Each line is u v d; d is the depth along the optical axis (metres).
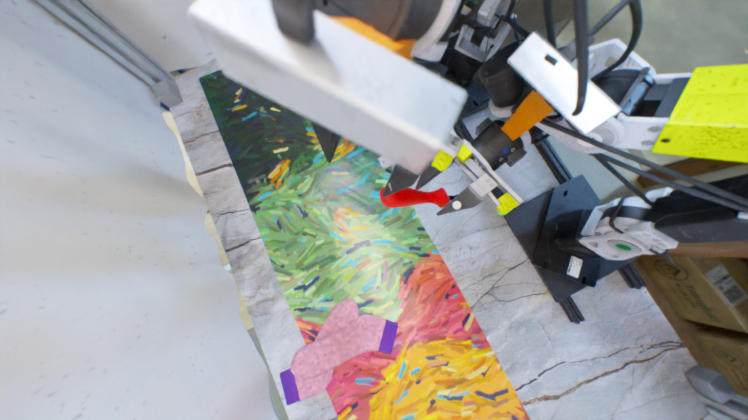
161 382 0.292
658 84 0.220
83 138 0.351
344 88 0.072
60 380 0.215
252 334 1.202
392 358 0.474
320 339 0.470
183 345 0.344
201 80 0.584
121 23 0.469
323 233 0.517
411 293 0.495
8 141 0.255
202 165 0.547
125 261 0.320
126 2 0.439
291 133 0.558
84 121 0.360
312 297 0.494
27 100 0.302
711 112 0.185
